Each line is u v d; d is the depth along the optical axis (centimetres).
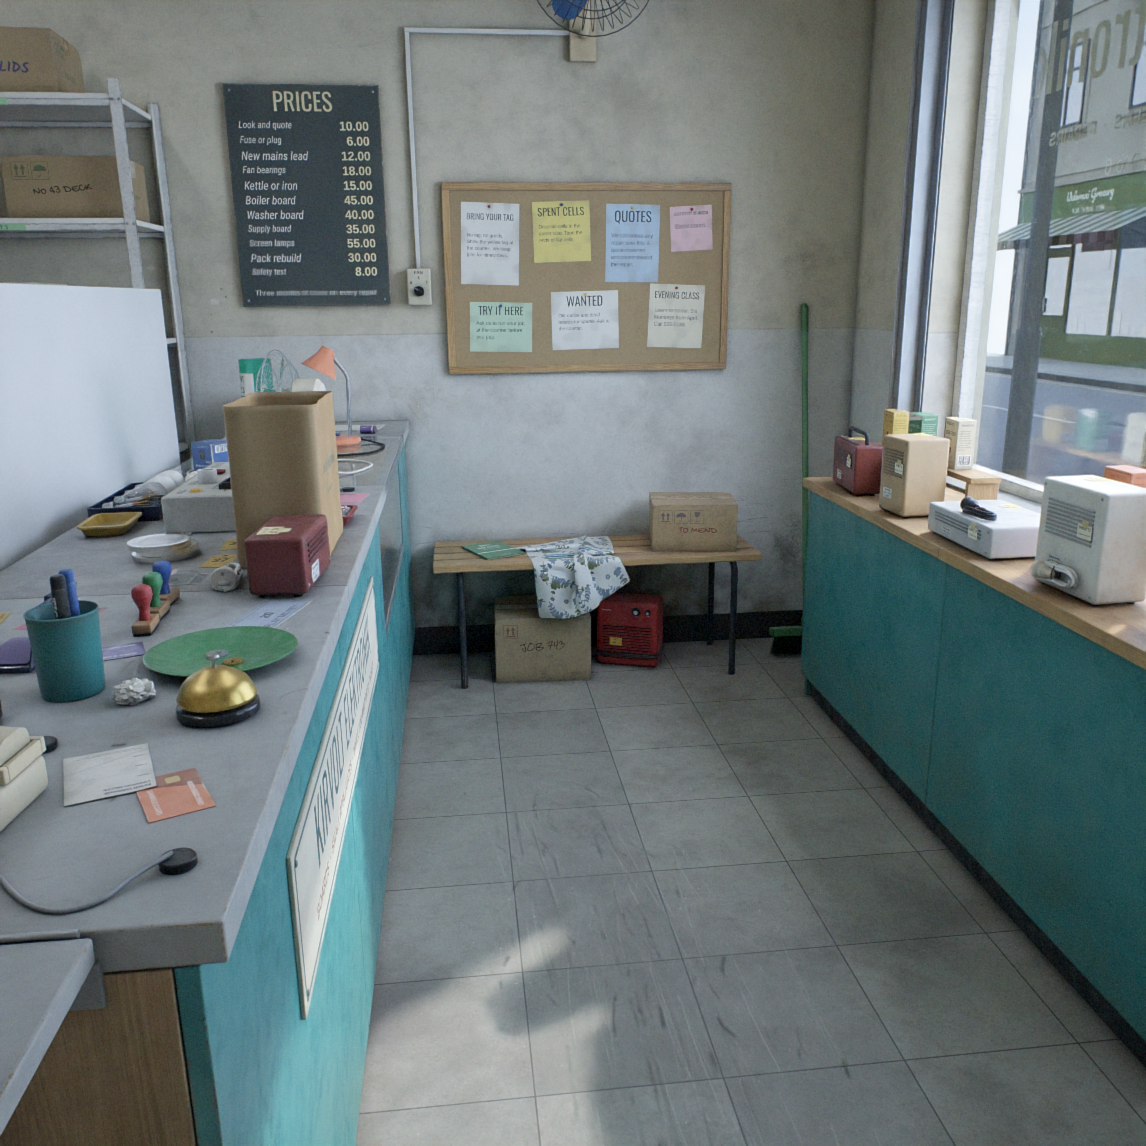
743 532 387.0
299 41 325.3
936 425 285.6
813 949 208.9
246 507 158.3
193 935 69.8
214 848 79.0
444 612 381.5
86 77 320.9
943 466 259.5
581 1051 181.3
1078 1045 181.5
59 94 286.6
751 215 356.2
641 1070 176.7
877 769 287.2
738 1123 165.1
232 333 346.3
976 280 306.5
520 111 338.5
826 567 312.7
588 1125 165.1
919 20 293.6
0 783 81.9
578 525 378.6
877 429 354.7
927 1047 181.4
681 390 369.7
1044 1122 164.7
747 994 195.6
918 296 314.9
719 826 257.8
